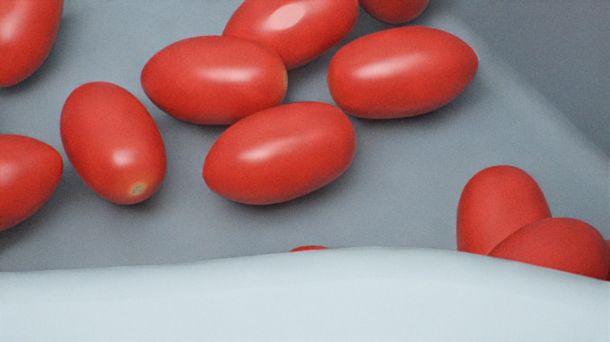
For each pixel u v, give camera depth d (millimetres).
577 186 414
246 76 401
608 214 408
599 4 388
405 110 411
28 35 421
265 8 419
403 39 408
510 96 436
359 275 75
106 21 459
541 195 375
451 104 435
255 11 420
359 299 74
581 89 410
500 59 439
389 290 75
